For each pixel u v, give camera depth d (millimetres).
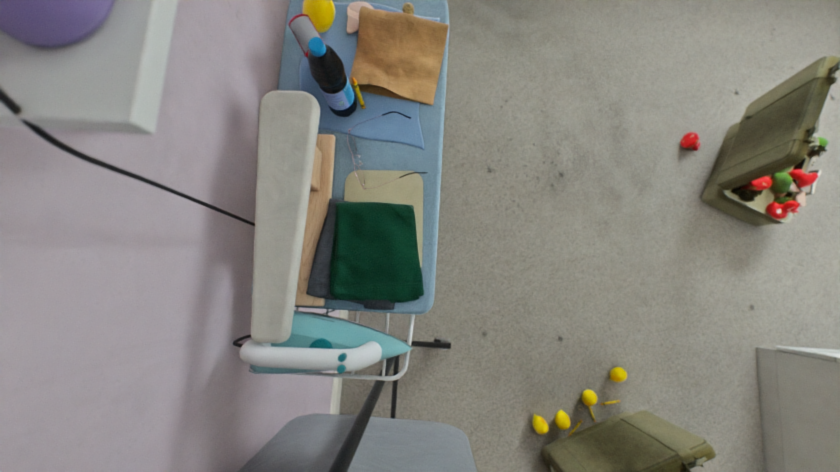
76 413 338
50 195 304
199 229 502
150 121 237
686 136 1509
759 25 1630
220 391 579
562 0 1646
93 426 357
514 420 1383
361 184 587
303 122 507
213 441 568
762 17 1636
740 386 1404
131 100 224
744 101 1577
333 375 582
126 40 230
